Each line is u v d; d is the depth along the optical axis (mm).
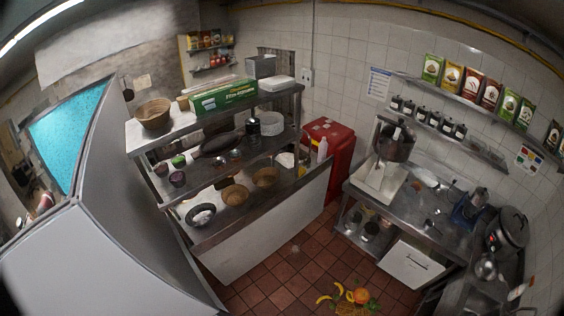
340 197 2542
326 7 1667
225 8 2841
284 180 1577
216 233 1065
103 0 764
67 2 341
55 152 987
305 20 1925
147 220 645
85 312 186
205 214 1267
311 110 2467
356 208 2148
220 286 1539
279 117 1253
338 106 2125
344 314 1259
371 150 2017
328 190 2085
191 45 2613
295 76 2425
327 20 1736
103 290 249
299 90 1071
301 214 1810
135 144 600
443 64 1132
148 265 372
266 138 1210
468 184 1208
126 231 363
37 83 975
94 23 1009
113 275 273
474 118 1077
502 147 924
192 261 1530
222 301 1409
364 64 1678
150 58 2389
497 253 717
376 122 1343
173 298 465
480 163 1125
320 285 1592
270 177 1596
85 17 875
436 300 1099
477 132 1087
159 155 2403
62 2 310
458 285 763
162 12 1519
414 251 1222
